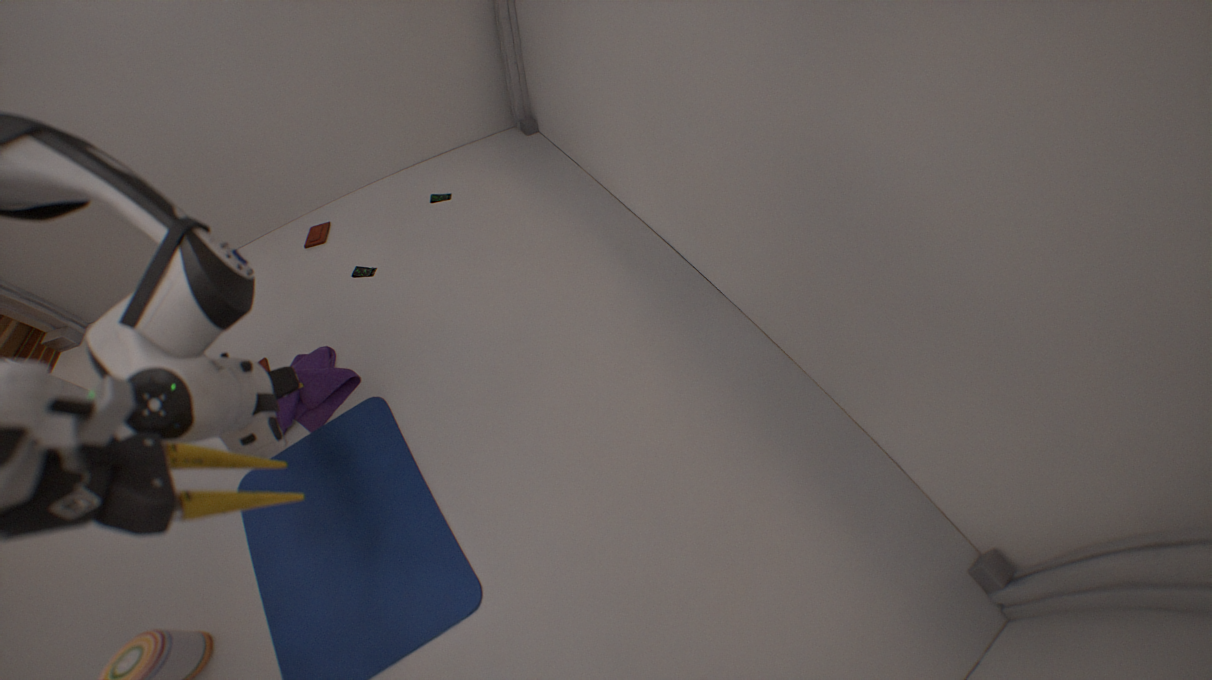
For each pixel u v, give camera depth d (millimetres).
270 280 920
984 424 465
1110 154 265
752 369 738
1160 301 276
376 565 559
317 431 684
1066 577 389
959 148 366
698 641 504
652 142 804
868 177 472
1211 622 301
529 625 520
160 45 677
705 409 697
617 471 643
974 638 470
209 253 392
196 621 502
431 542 580
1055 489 405
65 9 614
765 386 717
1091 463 362
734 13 509
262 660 478
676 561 564
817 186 542
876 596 518
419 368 760
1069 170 291
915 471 596
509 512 610
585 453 661
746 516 596
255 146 888
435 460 658
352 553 567
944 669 454
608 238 941
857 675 463
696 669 484
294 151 953
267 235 1027
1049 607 419
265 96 835
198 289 382
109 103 687
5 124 321
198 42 702
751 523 589
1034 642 403
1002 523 485
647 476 637
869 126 440
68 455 258
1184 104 233
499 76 1136
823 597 524
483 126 1209
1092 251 300
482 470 648
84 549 563
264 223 1013
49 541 573
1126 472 338
